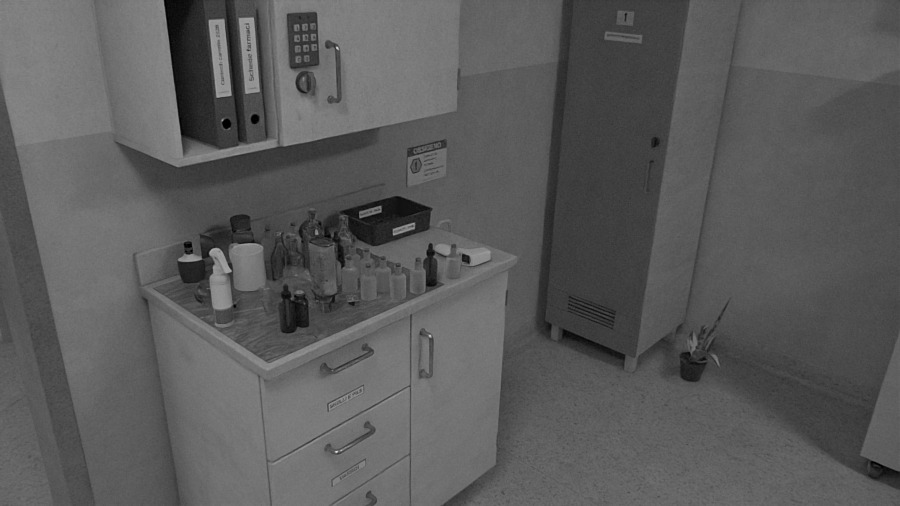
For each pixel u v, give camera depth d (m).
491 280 2.071
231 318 1.658
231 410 1.689
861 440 2.776
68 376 1.793
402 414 1.939
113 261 1.793
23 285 1.643
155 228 1.852
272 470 1.634
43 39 1.534
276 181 2.091
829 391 3.070
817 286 2.989
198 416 1.840
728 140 3.073
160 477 2.089
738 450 2.702
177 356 1.823
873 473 2.552
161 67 1.443
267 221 2.082
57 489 1.957
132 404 1.951
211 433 1.812
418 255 2.077
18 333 1.765
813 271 2.983
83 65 1.609
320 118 1.730
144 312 1.898
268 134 1.698
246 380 1.589
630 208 2.907
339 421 1.756
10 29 1.484
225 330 1.644
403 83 1.900
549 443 2.713
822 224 2.907
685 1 2.522
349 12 1.703
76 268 1.729
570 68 2.915
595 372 3.181
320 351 1.602
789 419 2.891
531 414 2.881
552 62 2.942
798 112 2.850
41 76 1.552
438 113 2.034
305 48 1.622
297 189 2.157
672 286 3.188
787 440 2.765
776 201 3.007
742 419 2.883
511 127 2.862
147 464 2.043
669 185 2.850
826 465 2.633
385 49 1.819
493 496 2.443
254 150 1.644
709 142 3.026
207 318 1.694
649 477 2.550
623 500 2.440
